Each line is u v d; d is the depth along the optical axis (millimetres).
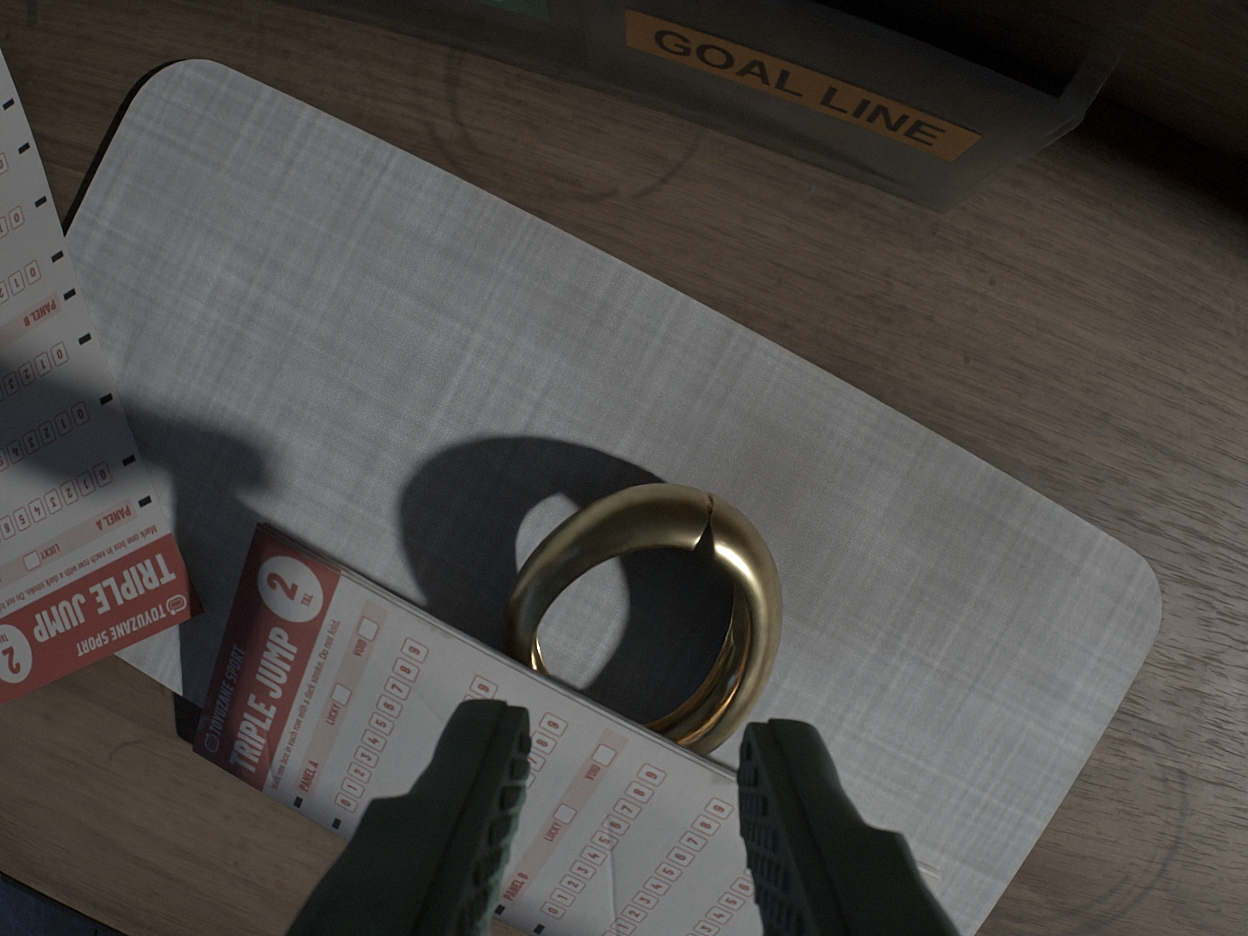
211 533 221
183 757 230
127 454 217
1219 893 223
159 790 231
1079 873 224
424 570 220
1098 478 217
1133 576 214
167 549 218
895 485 215
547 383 216
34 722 231
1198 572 217
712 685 217
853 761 220
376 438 218
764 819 104
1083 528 214
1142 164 211
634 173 215
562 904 217
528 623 192
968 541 215
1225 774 221
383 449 218
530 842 211
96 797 232
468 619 220
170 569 218
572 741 197
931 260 214
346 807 219
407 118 216
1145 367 214
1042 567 215
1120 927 225
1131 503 217
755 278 216
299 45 216
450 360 216
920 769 219
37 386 219
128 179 215
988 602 216
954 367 216
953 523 215
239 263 216
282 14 215
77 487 219
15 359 220
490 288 215
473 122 216
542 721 197
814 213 215
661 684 220
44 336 218
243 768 222
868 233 215
